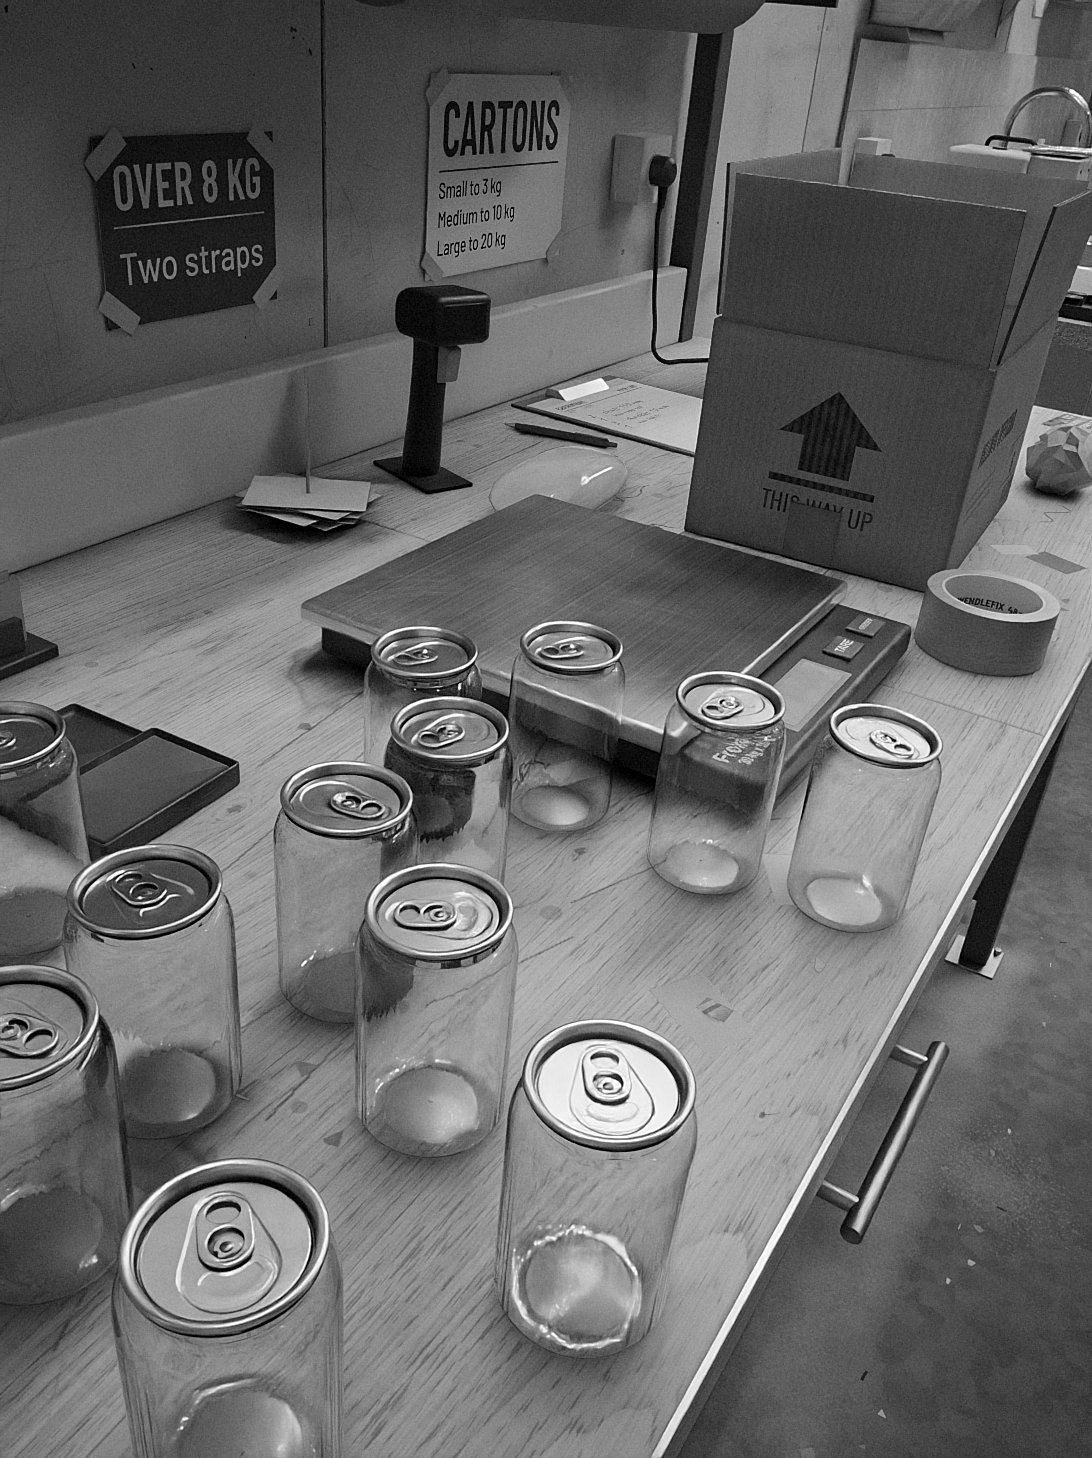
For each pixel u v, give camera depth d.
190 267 1.115
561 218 1.613
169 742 0.769
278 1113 0.539
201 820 0.724
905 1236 1.593
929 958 0.669
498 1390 0.439
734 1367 1.418
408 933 0.484
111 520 1.064
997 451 1.161
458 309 1.146
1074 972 2.081
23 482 0.975
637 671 0.823
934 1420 1.382
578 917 0.673
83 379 1.060
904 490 1.080
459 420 1.464
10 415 1.010
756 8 1.354
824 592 0.966
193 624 0.944
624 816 0.762
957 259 0.976
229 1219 0.366
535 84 1.469
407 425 1.252
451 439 1.398
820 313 1.050
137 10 0.989
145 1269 0.349
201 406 1.110
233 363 1.203
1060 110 3.814
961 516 1.076
